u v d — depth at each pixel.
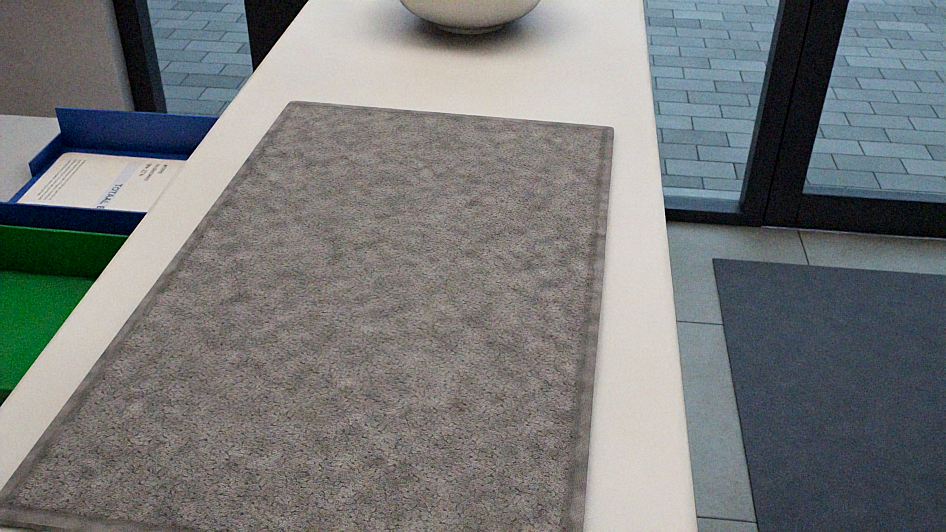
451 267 0.492
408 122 0.630
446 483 0.370
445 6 0.728
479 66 0.718
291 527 0.351
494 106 0.661
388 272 0.486
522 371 0.425
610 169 0.580
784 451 1.899
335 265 0.491
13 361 0.956
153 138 1.312
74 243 1.051
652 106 0.668
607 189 0.560
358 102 0.663
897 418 1.982
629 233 0.528
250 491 0.365
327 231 0.518
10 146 1.344
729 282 2.378
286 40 0.756
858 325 2.241
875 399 2.029
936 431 1.951
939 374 2.099
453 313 0.459
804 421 1.971
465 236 0.516
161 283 0.476
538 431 0.394
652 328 0.458
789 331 2.218
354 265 0.491
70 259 1.066
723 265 2.440
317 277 0.482
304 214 0.533
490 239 0.514
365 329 0.448
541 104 0.664
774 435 1.936
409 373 0.423
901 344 2.184
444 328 0.450
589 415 0.402
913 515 1.767
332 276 0.483
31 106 2.576
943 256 2.497
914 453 1.899
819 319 2.258
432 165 0.582
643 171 0.587
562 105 0.663
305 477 0.371
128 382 0.415
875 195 2.529
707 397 2.035
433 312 0.460
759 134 2.444
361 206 0.541
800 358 2.138
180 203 0.548
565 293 0.474
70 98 2.548
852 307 2.299
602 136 0.617
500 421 0.399
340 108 0.646
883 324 2.245
